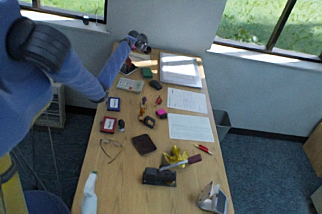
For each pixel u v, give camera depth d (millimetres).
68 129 2661
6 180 1108
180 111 1804
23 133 1003
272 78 2626
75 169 2349
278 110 2902
